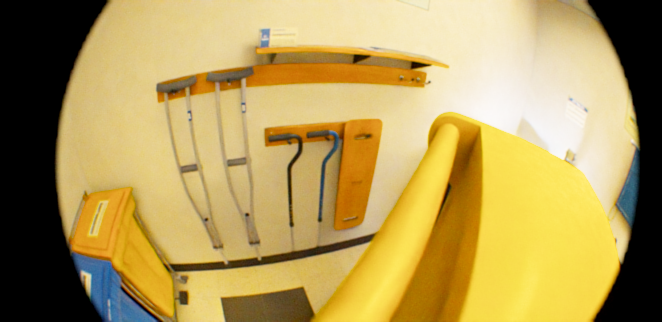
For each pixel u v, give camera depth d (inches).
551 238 8.55
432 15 37.85
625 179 21.25
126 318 11.37
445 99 51.80
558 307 4.52
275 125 39.79
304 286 55.21
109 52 15.27
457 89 51.56
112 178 27.23
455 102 53.67
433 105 51.36
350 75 39.18
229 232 48.40
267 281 54.39
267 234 53.35
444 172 16.54
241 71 29.67
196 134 34.00
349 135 43.83
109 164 25.63
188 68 27.36
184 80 26.07
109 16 9.88
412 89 46.68
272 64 32.96
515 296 5.99
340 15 32.72
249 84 33.14
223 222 46.22
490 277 7.09
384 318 7.33
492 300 6.10
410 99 47.94
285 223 53.58
